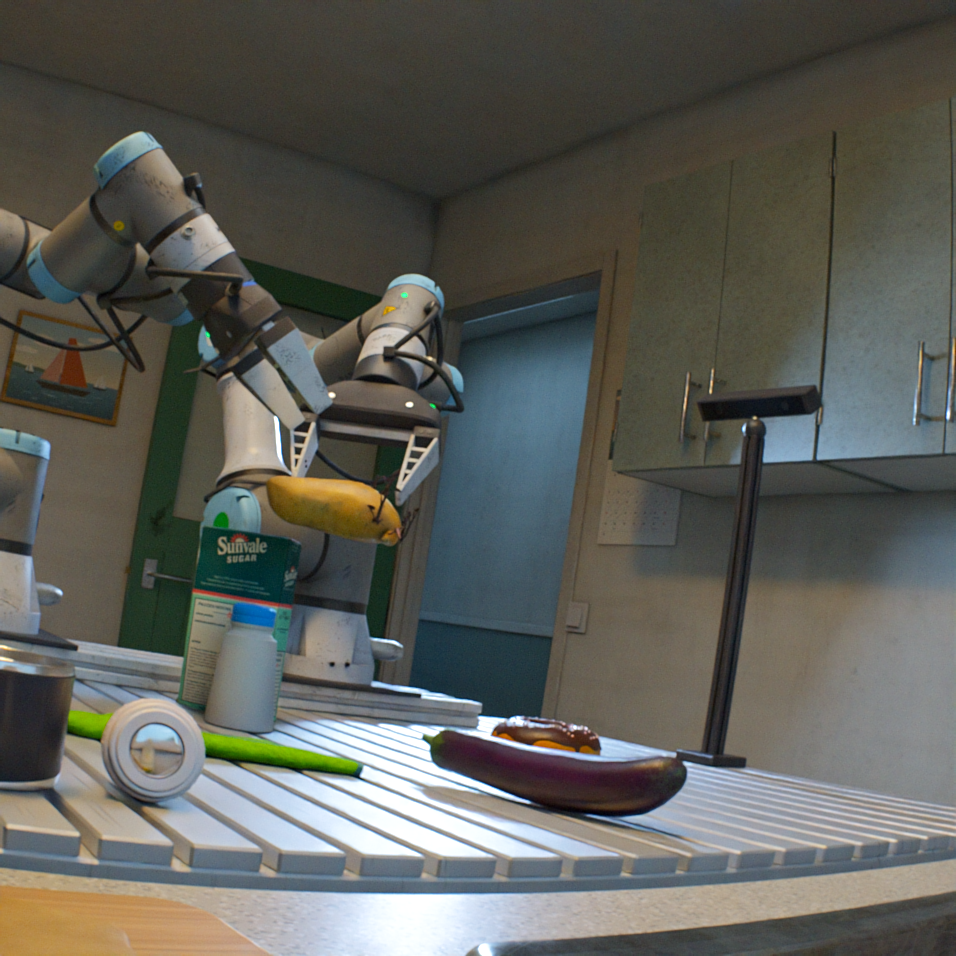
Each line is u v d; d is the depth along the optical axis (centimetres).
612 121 333.6
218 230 96.5
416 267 417.4
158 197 93.4
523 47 295.9
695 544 280.1
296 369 92.6
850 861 74.2
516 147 364.4
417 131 362.5
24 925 22.4
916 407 189.2
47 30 309.3
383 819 64.7
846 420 207.9
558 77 310.6
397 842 59.6
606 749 133.6
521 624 536.9
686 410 240.3
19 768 51.3
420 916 41.4
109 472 354.2
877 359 203.9
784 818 86.8
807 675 242.0
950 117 196.4
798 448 216.9
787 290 226.7
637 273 268.6
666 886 64.4
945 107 197.4
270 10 290.6
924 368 194.2
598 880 61.6
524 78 314.4
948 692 210.0
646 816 80.1
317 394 93.8
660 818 80.4
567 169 358.1
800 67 276.9
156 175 93.6
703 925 44.9
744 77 290.6
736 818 83.6
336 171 400.7
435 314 112.2
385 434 107.6
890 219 206.1
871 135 213.0
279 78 333.8
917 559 223.6
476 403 608.1
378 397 107.8
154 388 363.1
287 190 390.2
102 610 351.2
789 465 221.3
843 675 233.7
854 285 211.6
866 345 206.8
